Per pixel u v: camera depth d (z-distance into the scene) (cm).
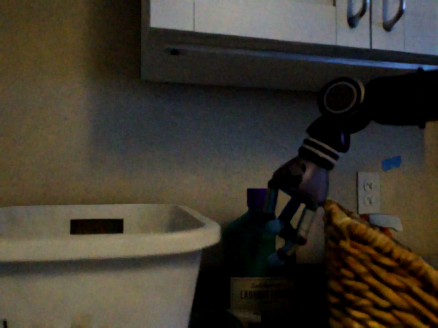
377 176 104.6
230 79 88.9
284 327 77.0
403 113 50.3
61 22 86.1
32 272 34.8
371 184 104.0
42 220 78.6
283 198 98.2
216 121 94.4
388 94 50.6
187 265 40.6
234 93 95.7
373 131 105.4
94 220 86.7
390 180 106.3
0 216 70.0
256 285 76.1
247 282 76.0
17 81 83.5
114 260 36.2
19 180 83.1
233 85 94.5
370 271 48.0
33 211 77.9
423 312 46.1
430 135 110.0
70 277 35.5
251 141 96.5
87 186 86.5
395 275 47.2
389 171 106.3
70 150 85.8
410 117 50.3
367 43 68.4
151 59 74.4
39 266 34.8
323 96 55.6
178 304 40.7
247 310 70.4
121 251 34.4
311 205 54.7
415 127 108.8
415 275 46.7
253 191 79.2
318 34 66.1
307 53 70.8
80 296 36.0
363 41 68.2
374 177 104.4
